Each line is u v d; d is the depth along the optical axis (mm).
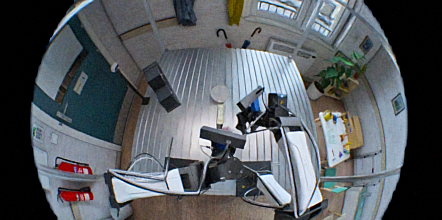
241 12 784
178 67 850
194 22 869
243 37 1156
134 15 685
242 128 427
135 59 1366
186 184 256
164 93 620
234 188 563
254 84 785
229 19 903
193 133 663
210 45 1300
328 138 879
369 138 811
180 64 852
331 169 944
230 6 699
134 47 1146
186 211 1065
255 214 1053
